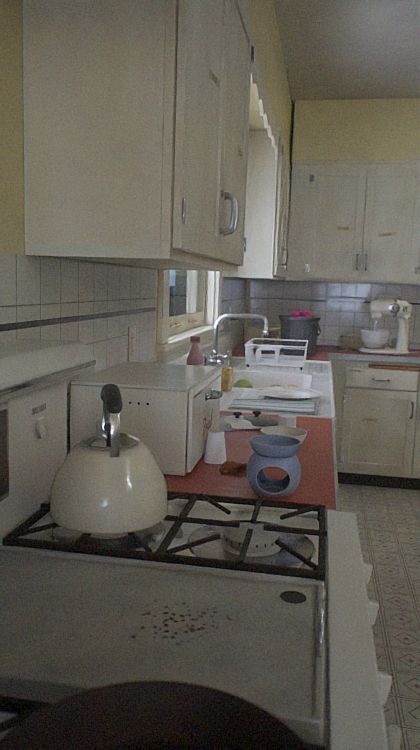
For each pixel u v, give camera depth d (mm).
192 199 1368
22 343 1193
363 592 907
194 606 817
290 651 724
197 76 1348
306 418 2116
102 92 1229
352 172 4403
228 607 817
